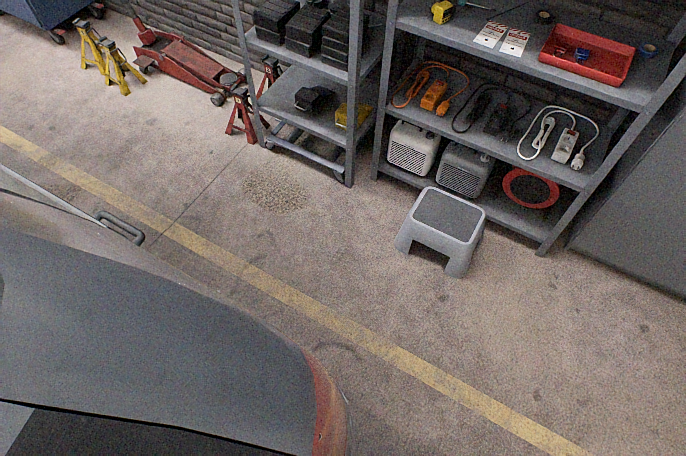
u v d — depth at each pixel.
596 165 1.766
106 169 2.375
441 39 1.553
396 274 2.065
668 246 1.794
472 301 1.998
